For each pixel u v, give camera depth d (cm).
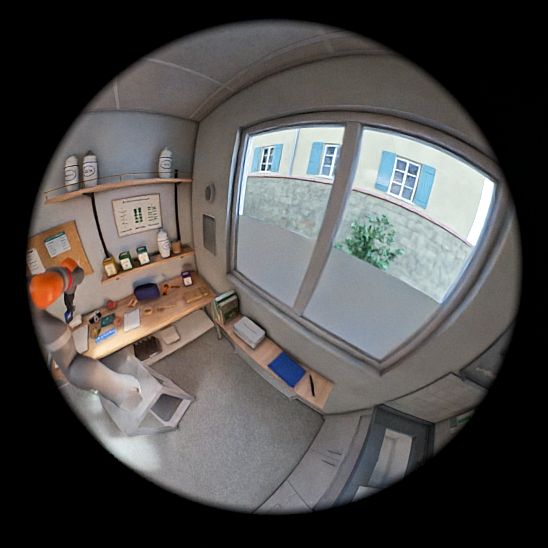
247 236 75.9
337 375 57.9
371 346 46.4
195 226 111.3
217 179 69.2
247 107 37.9
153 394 36.7
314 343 61.5
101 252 51.2
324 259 49.7
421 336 28.6
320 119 28.7
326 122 29.1
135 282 85.4
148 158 53.8
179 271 125.2
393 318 37.8
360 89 13.5
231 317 94.7
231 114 44.7
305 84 20.8
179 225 105.3
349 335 53.0
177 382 90.7
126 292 79.0
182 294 105.9
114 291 67.8
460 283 17.4
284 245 61.5
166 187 78.6
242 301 93.6
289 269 64.2
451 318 18.9
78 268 24.5
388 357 40.2
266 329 86.1
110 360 57.7
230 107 42.8
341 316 53.4
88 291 44.7
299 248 57.0
